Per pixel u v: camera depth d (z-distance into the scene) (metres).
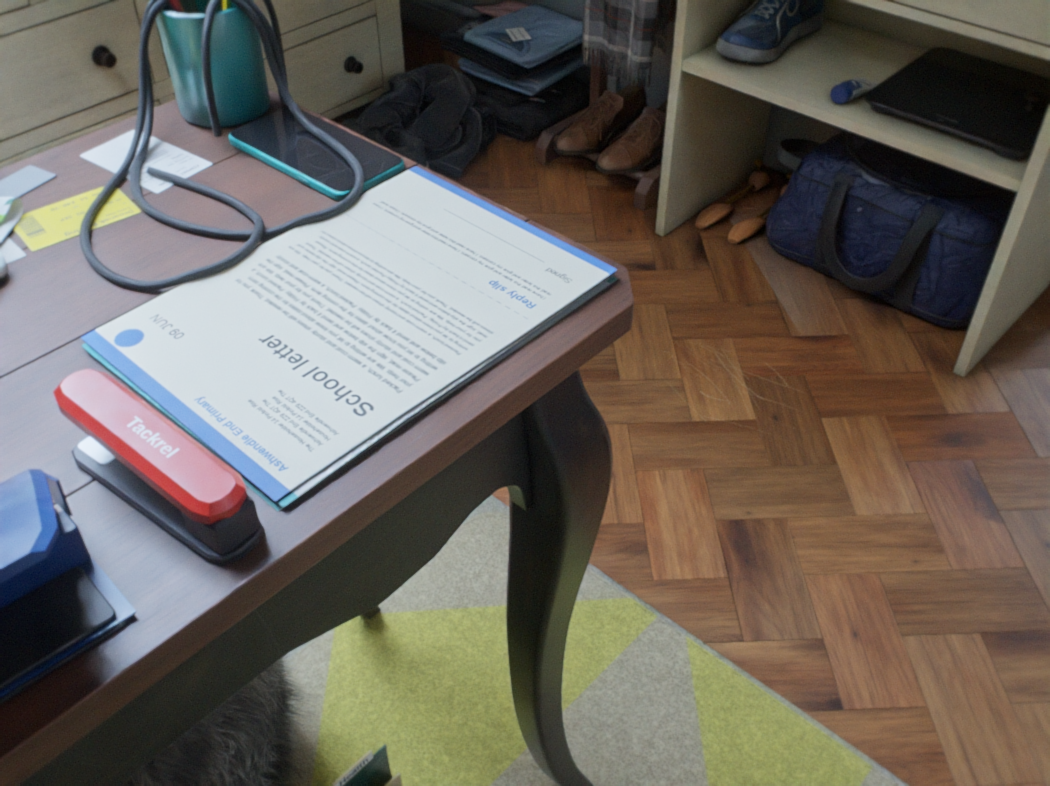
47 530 0.469
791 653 1.475
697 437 1.800
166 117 0.924
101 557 0.555
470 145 2.449
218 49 0.861
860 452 1.772
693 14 1.953
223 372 0.655
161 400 0.636
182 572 0.547
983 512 1.671
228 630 0.631
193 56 0.862
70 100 2.030
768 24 1.975
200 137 0.897
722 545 1.621
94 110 2.080
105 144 0.886
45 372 0.667
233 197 0.811
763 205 2.356
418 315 0.698
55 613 0.519
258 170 0.855
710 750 1.358
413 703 1.410
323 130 0.886
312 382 0.647
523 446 0.800
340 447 0.605
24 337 0.693
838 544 1.622
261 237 0.776
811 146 2.130
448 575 1.571
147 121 0.879
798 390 1.889
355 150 0.861
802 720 1.389
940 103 1.807
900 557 1.603
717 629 1.505
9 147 1.986
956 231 1.892
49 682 0.498
